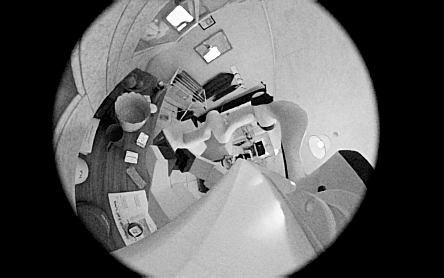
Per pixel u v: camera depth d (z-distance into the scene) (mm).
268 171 87
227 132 495
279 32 362
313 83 438
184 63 956
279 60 831
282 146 190
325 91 302
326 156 440
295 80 765
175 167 629
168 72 1010
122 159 189
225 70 1219
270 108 279
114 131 178
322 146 426
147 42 126
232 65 1129
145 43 118
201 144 834
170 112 1574
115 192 96
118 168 157
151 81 457
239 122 447
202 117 2273
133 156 224
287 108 179
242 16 337
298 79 684
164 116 1384
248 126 3858
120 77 68
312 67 323
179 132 637
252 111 402
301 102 872
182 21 158
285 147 171
